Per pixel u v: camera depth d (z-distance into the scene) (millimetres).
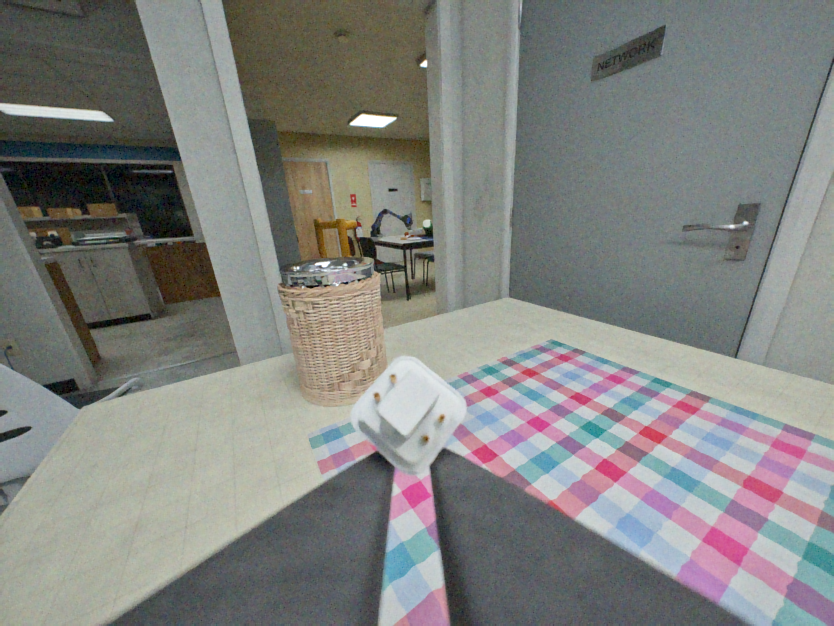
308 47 2712
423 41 2715
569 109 1173
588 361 747
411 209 6896
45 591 336
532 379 682
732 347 912
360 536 63
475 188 1706
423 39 2683
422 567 335
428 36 1565
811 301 764
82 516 420
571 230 1270
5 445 756
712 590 304
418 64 3040
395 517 393
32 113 4601
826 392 589
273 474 470
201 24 1089
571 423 542
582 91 1119
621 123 1034
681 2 851
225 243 1293
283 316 1476
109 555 368
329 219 6016
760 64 755
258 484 454
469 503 76
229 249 1305
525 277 1536
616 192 1093
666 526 364
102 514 421
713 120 845
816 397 577
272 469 479
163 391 720
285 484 451
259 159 2346
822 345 764
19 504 444
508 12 1290
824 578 310
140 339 3166
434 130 1686
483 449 494
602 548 57
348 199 6155
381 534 70
